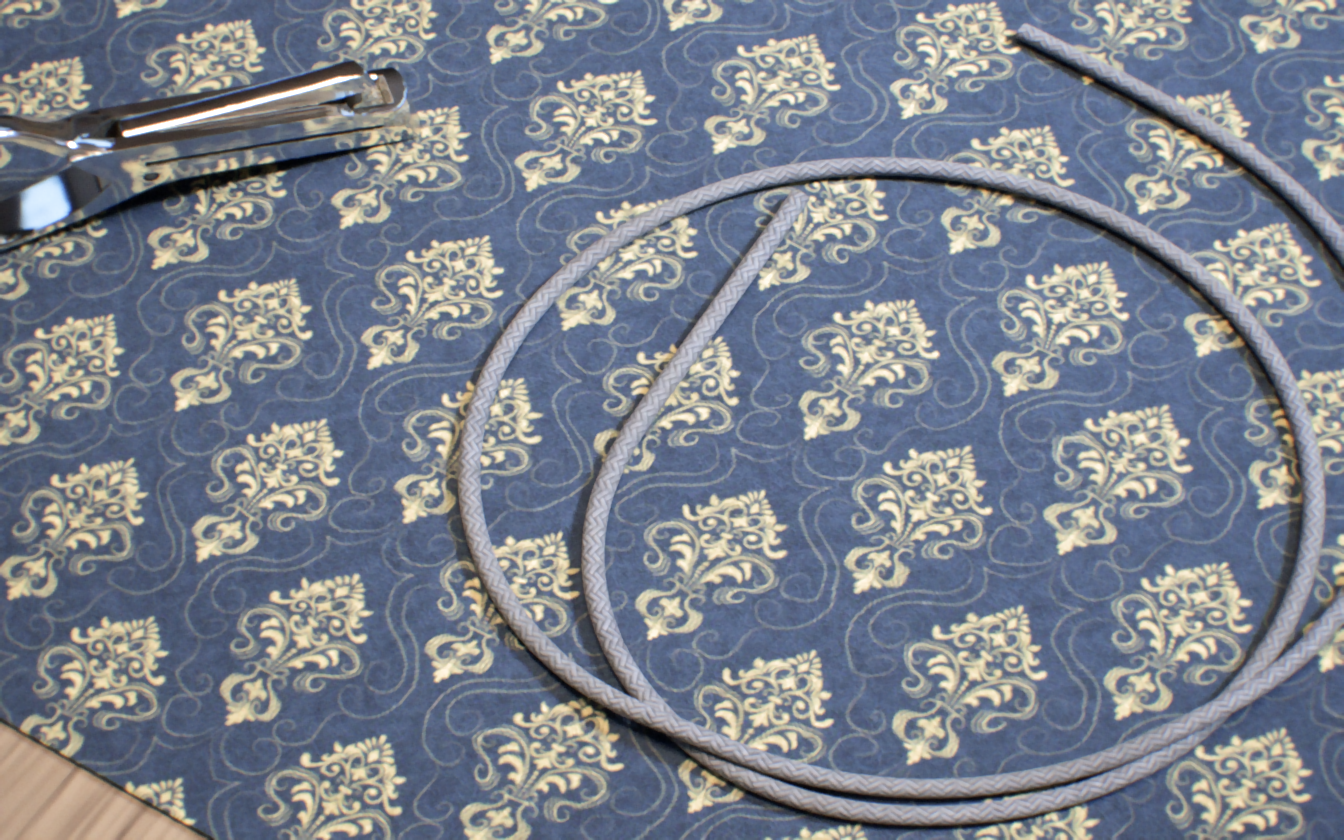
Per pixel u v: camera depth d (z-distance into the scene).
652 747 0.535
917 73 0.614
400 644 0.552
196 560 0.566
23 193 0.612
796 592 0.550
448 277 0.597
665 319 0.586
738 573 0.553
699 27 0.626
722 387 0.576
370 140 0.612
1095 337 0.574
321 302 0.596
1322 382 0.564
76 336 0.597
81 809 0.541
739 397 0.575
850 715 0.535
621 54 0.624
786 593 0.550
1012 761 0.527
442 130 0.617
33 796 0.544
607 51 0.625
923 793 0.521
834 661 0.541
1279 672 0.523
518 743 0.538
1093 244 0.586
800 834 0.523
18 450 0.584
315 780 0.538
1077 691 0.533
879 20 0.623
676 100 0.616
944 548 0.552
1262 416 0.561
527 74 0.624
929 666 0.539
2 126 0.570
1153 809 0.519
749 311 0.585
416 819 0.532
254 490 0.573
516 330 0.582
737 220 0.598
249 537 0.567
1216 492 0.553
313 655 0.552
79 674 0.554
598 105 0.617
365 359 0.588
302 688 0.548
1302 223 0.585
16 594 0.565
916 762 0.529
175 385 0.588
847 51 0.619
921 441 0.565
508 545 0.561
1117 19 0.618
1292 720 0.525
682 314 0.586
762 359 0.579
